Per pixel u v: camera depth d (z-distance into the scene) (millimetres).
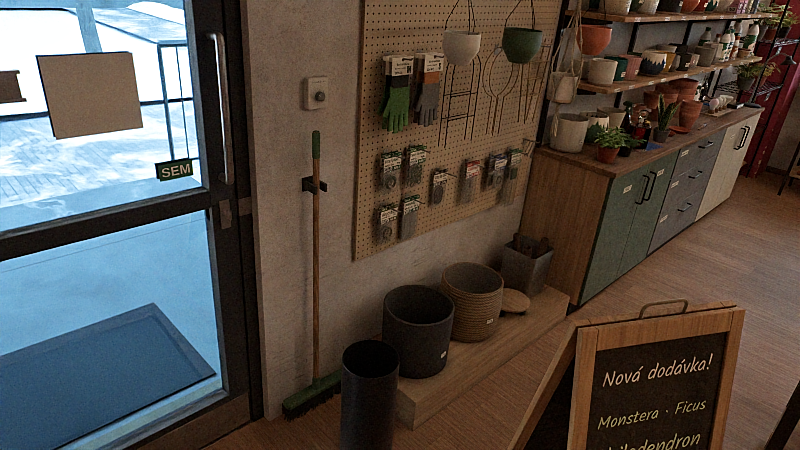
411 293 2349
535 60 2456
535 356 2641
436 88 1973
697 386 1475
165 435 1858
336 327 2237
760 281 3486
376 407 1805
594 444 1414
